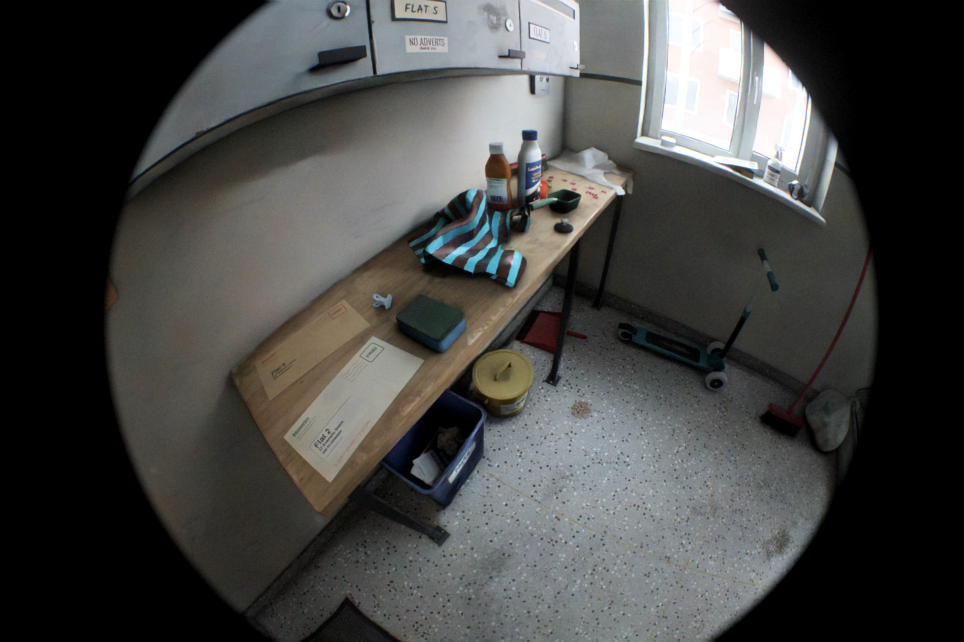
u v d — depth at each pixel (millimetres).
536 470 1045
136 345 231
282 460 312
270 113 261
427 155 658
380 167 566
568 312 1029
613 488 960
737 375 1246
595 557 778
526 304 1587
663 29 681
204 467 382
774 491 766
